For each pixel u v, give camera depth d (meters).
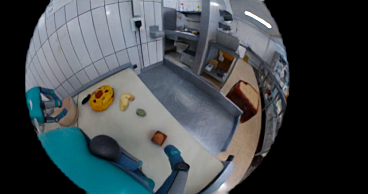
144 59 0.559
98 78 0.292
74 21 0.135
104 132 0.134
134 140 0.129
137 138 0.133
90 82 0.274
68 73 0.240
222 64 1.386
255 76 1.418
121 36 0.365
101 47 0.327
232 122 0.160
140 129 0.150
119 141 0.123
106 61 0.390
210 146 0.129
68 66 0.226
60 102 0.077
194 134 0.172
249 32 1.493
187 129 0.188
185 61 1.928
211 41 1.029
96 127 0.139
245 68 1.872
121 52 0.423
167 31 1.728
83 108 0.178
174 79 0.358
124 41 0.395
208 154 0.085
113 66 0.438
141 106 0.197
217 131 0.158
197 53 1.283
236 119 0.157
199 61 1.328
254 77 1.382
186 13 1.500
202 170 0.057
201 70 1.531
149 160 0.095
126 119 0.168
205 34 0.952
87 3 0.122
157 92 0.306
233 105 0.174
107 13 0.234
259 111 0.506
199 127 0.186
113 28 0.309
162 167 0.081
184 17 1.682
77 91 0.231
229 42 0.762
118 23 0.308
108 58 0.389
